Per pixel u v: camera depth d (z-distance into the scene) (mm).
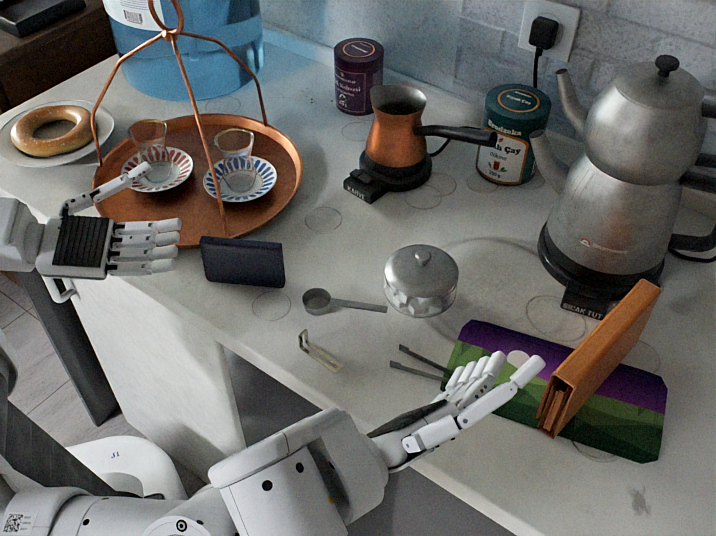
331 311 898
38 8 1361
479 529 799
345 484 540
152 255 863
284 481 512
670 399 807
